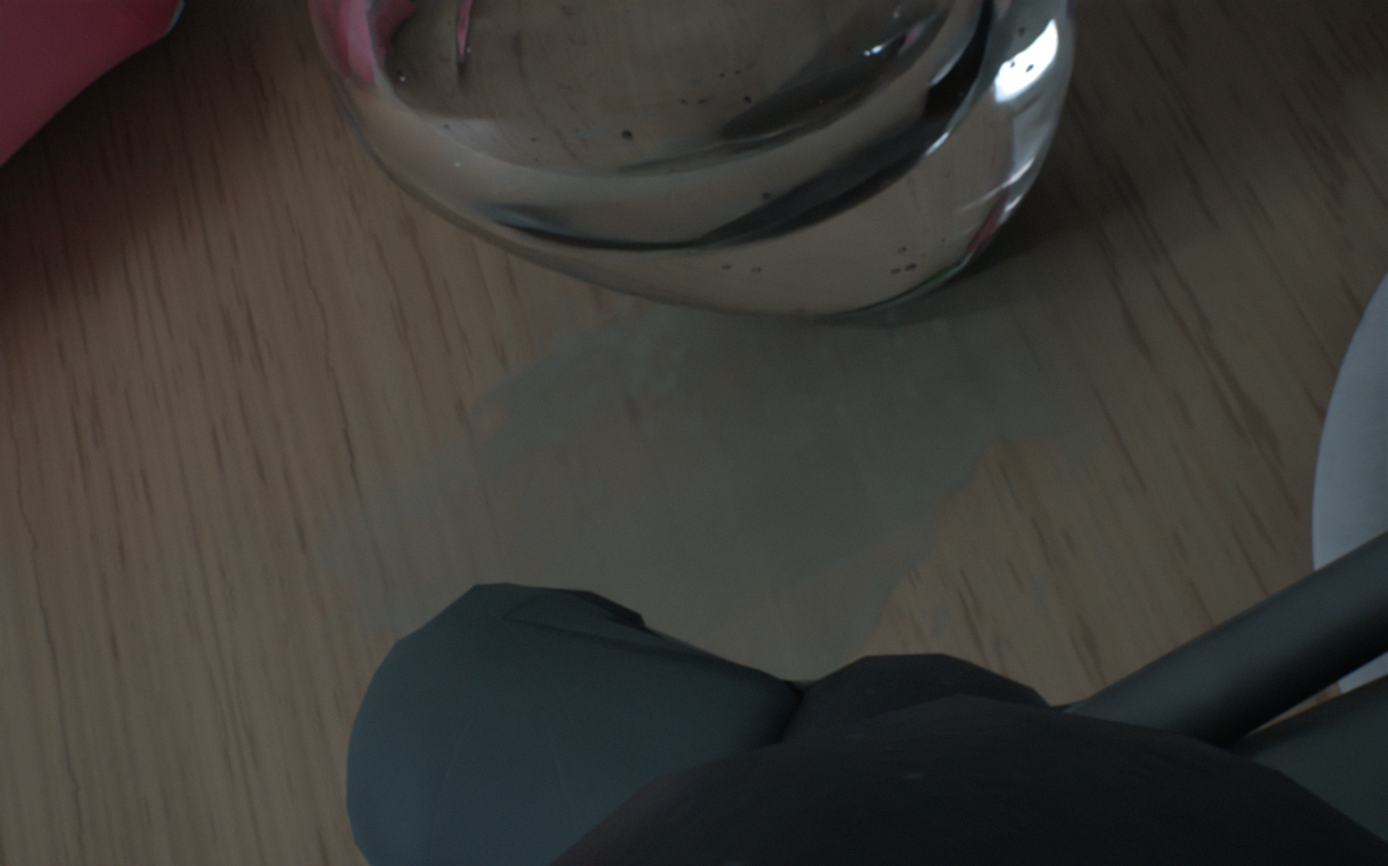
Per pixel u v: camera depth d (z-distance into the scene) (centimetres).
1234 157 30.2
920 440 30.4
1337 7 30.5
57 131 40.9
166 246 38.3
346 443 34.7
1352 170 29.3
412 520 33.5
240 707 33.4
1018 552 29.0
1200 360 29.1
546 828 8.9
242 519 35.0
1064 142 31.4
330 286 36.3
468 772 9.0
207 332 37.0
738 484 31.2
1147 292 29.9
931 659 8.9
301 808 32.2
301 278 36.6
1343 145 29.5
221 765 33.1
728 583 30.7
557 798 8.9
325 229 36.9
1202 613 27.6
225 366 36.5
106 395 37.4
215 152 38.8
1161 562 28.1
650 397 32.6
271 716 33.1
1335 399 25.7
